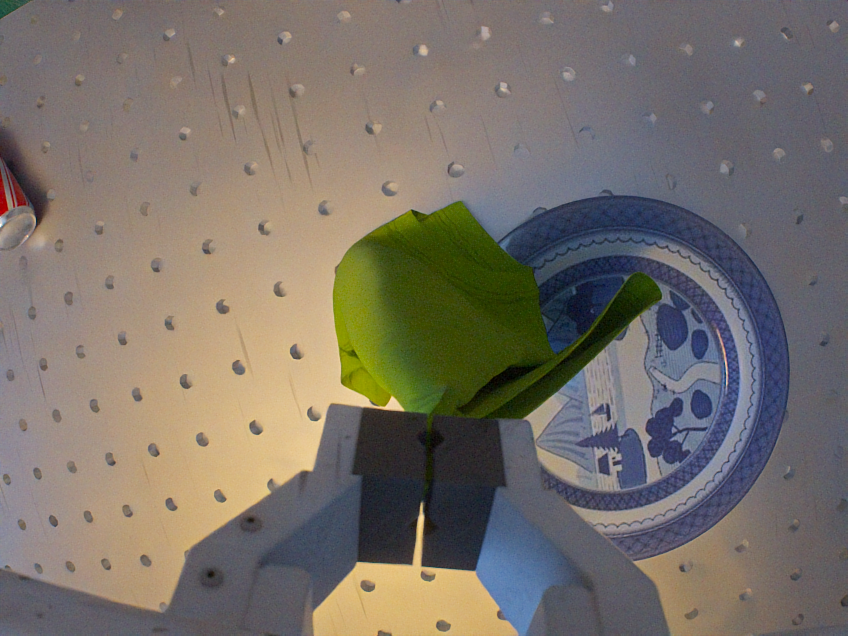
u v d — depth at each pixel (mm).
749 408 415
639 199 417
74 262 502
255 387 483
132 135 489
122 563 509
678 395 432
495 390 178
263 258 477
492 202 453
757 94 431
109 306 498
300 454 480
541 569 70
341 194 467
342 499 74
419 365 135
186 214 485
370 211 465
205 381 488
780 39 415
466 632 469
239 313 482
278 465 483
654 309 432
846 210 414
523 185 449
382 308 221
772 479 432
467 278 432
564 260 430
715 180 430
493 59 448
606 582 62
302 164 470
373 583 490
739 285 411
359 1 459
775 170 422
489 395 161
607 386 438
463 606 468
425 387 121
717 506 418
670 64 430
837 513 423
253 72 473
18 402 518
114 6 489
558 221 426
